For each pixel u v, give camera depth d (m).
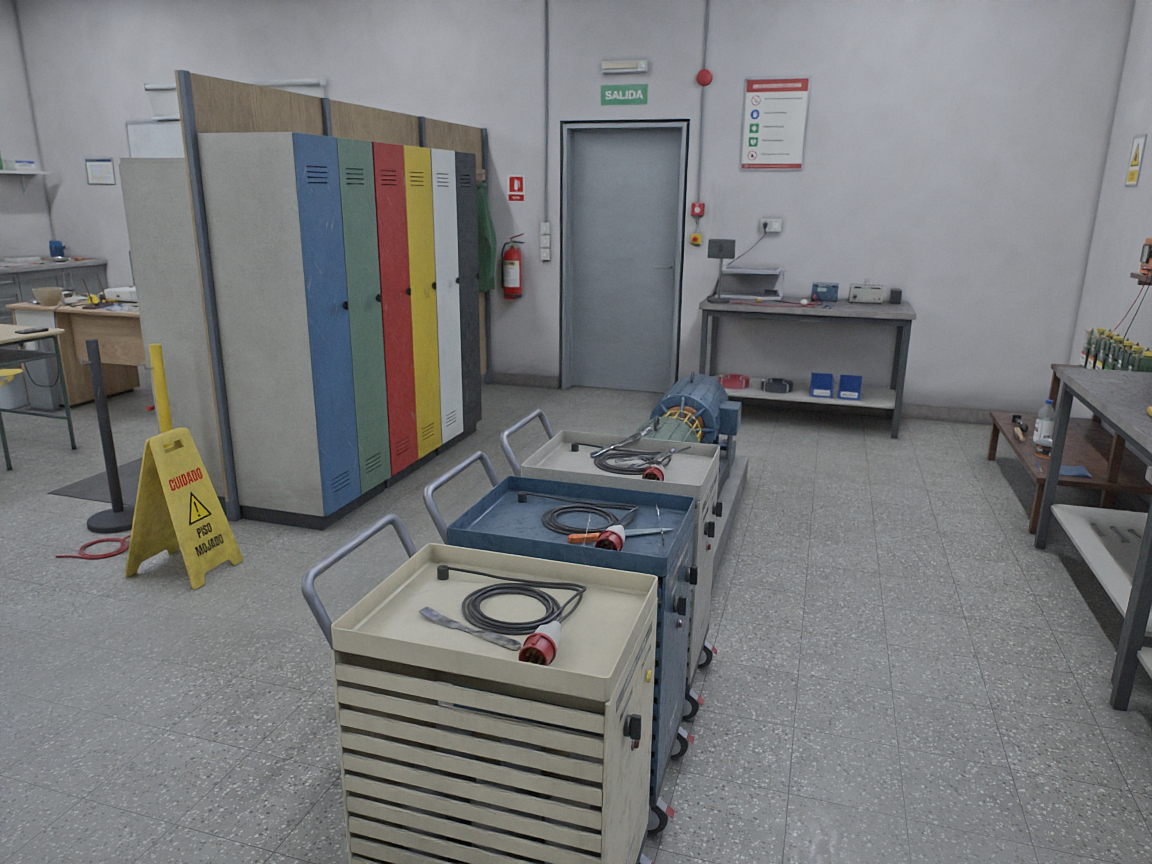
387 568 3.502
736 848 2.021
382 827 1.596
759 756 2.353
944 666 2.815
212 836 2.040
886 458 5.049
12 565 3.491
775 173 5.806
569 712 1.391
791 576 3.469
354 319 3.908
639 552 1.934
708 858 1.990
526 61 6.115
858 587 3.378
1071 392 3.478
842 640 2.973
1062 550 3.755
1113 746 2.413
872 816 2.130
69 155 7.584
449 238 4.793
